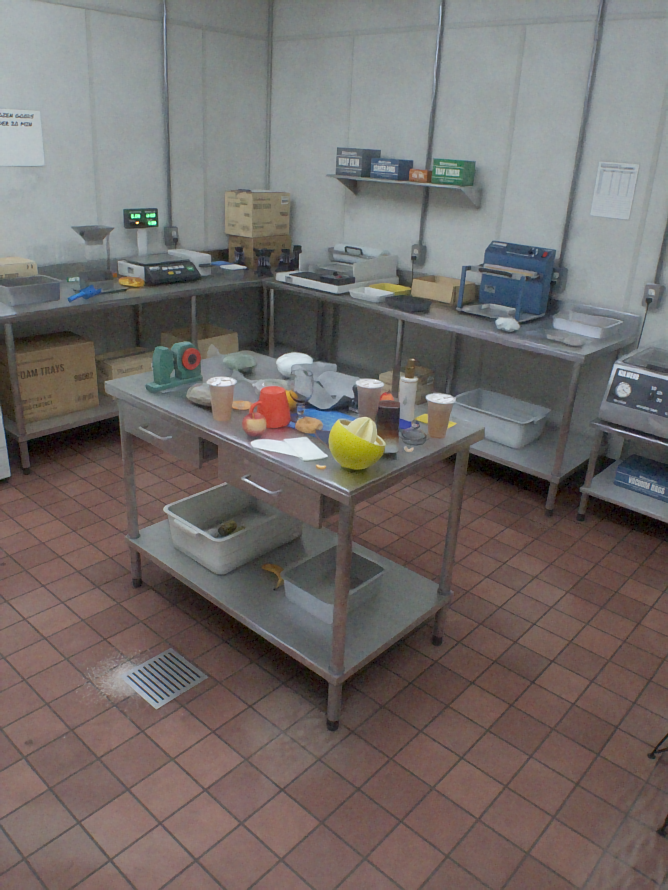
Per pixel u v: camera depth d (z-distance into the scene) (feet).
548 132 12.420
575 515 12.133
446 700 7.857
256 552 8.864
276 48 16.055
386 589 8.452
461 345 14.867
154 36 13.969
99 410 13.406
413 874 5.890
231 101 15.843
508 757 7.133
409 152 14.452
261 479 6.855
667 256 11.645
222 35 15.129
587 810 6.564
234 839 6.113
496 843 6.202
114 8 13.179
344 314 16.842
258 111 16.495
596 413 13.243
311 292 14.220
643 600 9.849
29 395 12.481
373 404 7.503
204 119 15.454
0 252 13.025
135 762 6.826
